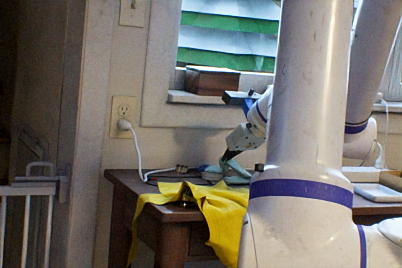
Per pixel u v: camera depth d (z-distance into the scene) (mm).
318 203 1023
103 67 1873
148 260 2051
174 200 1636
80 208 1923
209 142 2061
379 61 1429
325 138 1072
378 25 1355
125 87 1918
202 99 1991
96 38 1850
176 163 2029
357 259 1000
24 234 1914
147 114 1953
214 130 2061
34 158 2272
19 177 1877
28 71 2394
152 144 1985
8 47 3277
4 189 1862
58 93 2053
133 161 1970
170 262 1625
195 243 1660
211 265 2146
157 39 1923
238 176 1959
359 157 1645
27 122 2392
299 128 1074
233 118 2072
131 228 1843
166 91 1966
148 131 1972
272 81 2196
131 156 1965
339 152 1089
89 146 1899
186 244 1653
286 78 1112
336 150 1082
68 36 1966
